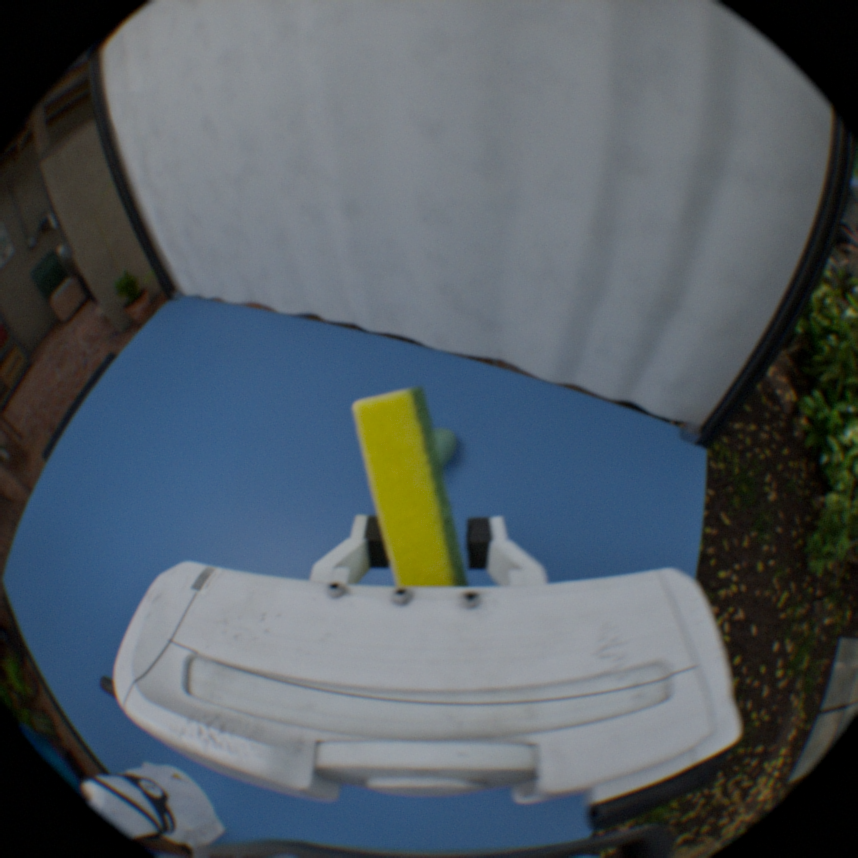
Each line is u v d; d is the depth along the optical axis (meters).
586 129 0.315
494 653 0.093
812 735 0.411
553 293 0.538
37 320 2.402
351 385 0.709
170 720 0.053
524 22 0.221
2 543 0.840
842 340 1.076
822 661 0.669
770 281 0.333
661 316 0.482
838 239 2.281
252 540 0.546
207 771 0.309
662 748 0.056
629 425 0.624
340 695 0.082
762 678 0.773
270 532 0.553
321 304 0.786
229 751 0.051
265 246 0.690
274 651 0.089
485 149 0.395
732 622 0.957
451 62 0.296
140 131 0.462
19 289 1.947
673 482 0.555
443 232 0.527
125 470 0.630
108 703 0.339
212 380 0.750
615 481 0.567
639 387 0.616
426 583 0.143
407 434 0.144
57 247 2.302
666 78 0.208
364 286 0.689
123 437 0.681
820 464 1.241
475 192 0.454
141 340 0.881
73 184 1.162
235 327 0.847
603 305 0.520
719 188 0.289
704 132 0.237
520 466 0.595
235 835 0.229
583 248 0.452
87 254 1.596
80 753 0.521
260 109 0.420
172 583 0.103
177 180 0.591
